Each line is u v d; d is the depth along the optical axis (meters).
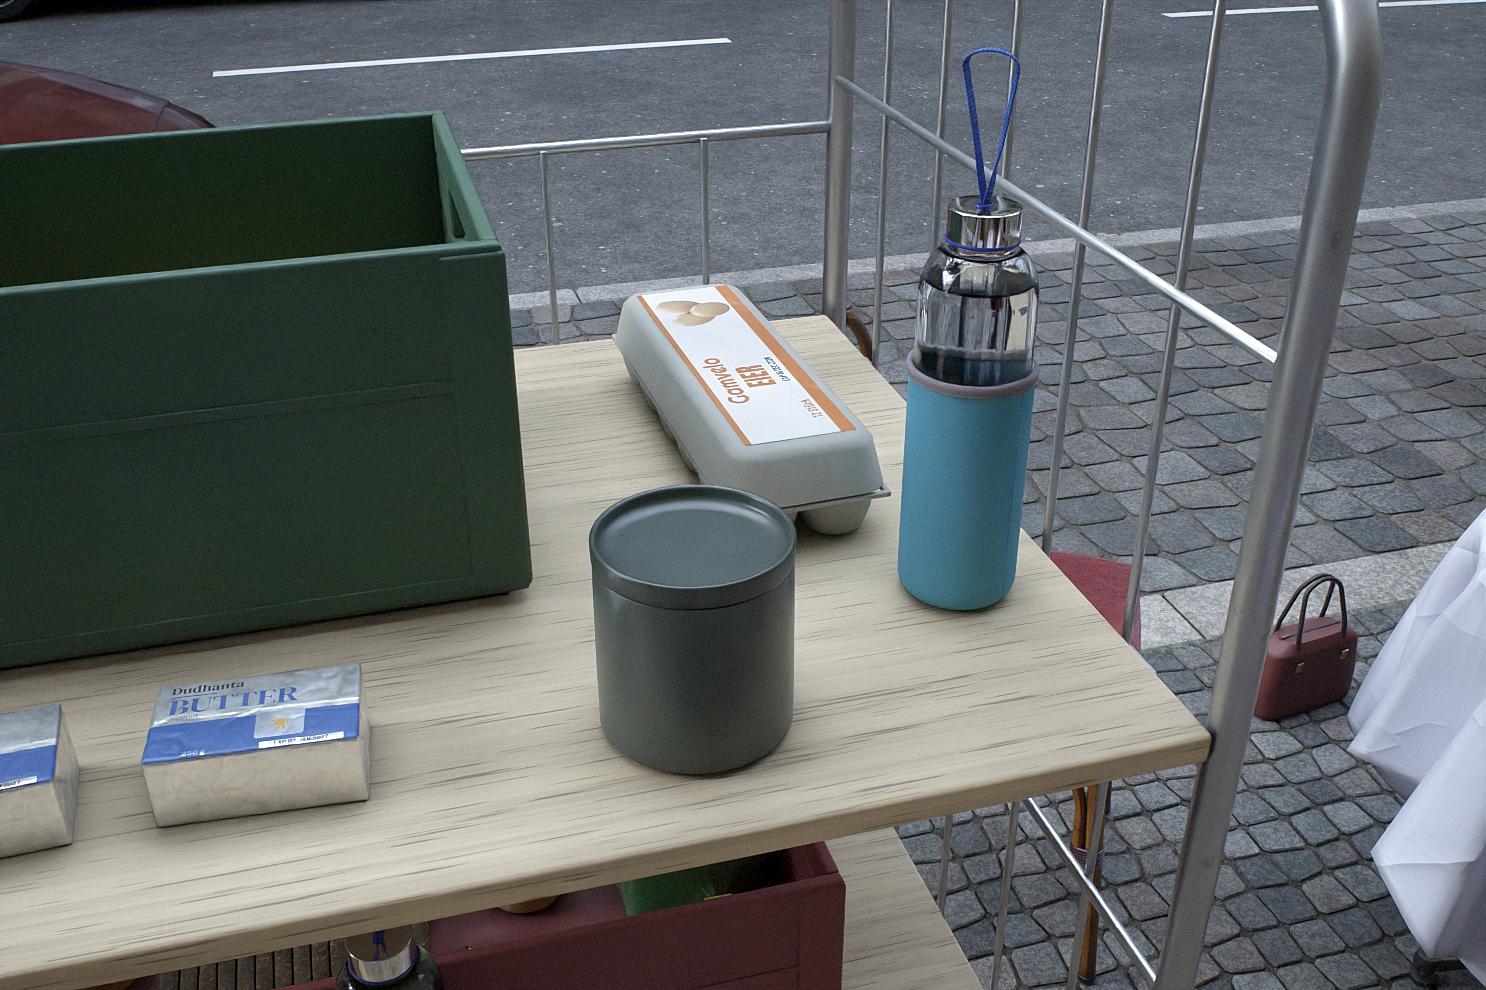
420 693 0.760
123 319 0.698
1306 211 0.603
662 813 0.677
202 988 0.959
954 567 0.806
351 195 0.987
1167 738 0.724
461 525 0.803
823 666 0.781
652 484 0.966
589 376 1.124
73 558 0.748
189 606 0.780
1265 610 0.688
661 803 0.683
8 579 0.743
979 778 0.698
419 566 0.808
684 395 0.941
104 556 0.752
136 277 0.693
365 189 0.988
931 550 0.806
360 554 0.794
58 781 0.651
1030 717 0.740
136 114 3.569
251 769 0.662
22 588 0.748
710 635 0.657
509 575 0.825
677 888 1.066
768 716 0.698
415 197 1.000
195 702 0.689
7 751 0.655
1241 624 0.695
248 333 0.719
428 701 0.754
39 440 0.713
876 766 0.706
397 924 0.634
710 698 0.674
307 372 0.737
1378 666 2.210
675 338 1.009
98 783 0.696
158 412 0.725
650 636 0.661
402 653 0.793
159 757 0.652
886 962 1.113
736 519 0.717
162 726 0.672
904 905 1.167
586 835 0.664
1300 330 0.620
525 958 0.936
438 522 0.798
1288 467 0.650
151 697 0.757
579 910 1.144
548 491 0.958
